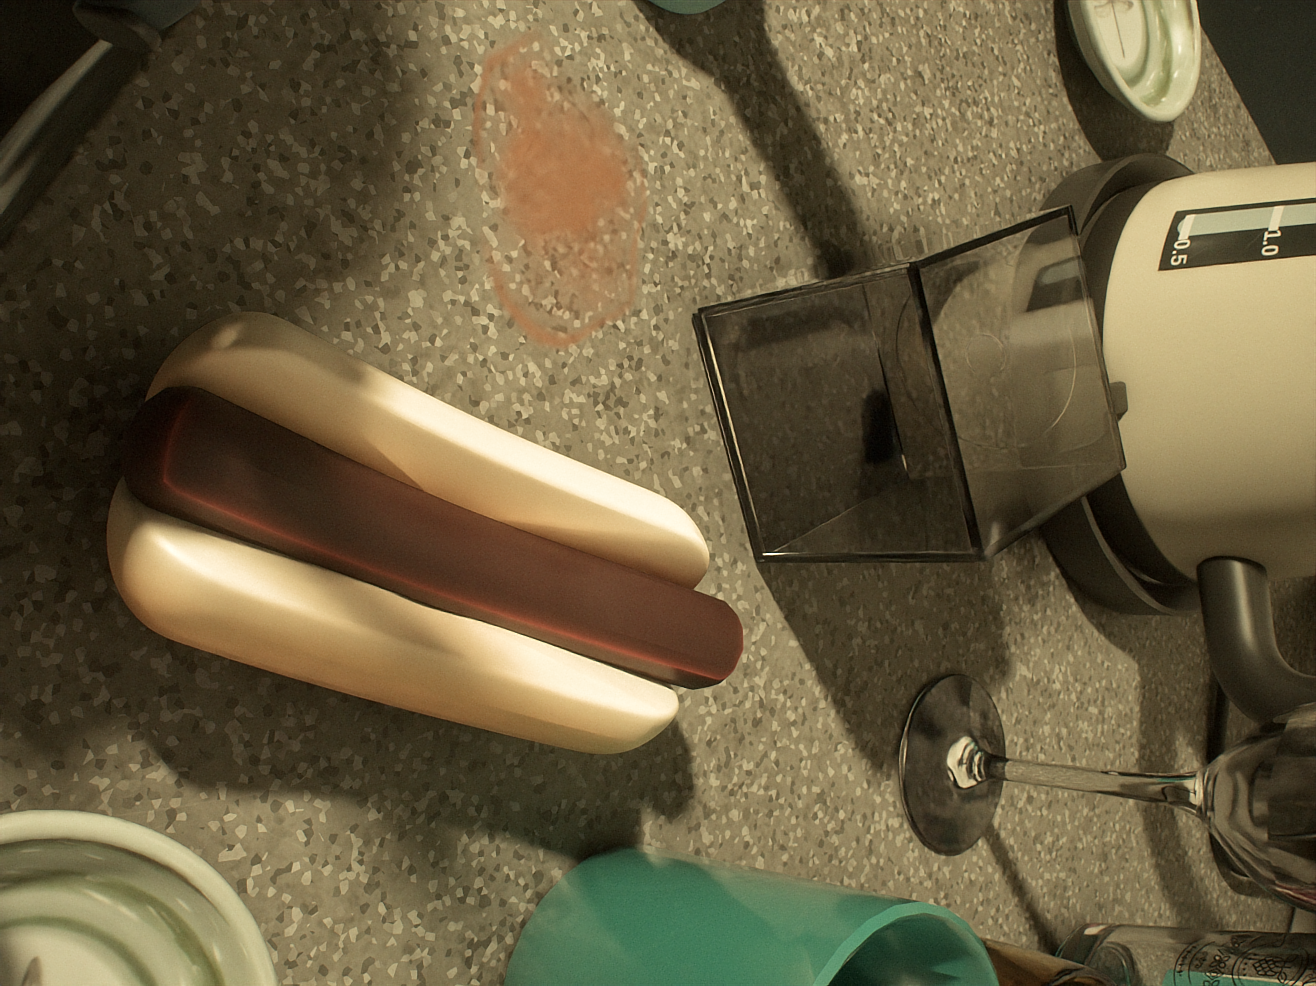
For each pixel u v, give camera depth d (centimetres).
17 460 24.5
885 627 41.8
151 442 21.7
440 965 30.1
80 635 25.2
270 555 23.9
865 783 40.7
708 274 37.2
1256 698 43.3
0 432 24.4
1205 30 142.0
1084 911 48.9
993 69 47.6
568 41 34.2
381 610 25.4
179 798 26.3
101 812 25.2
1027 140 48.9
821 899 27.8
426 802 30.1
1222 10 142.1
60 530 25.0
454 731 30.7
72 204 25.5
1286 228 42.3
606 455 34.3
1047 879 47.2
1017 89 48.7
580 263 34.1
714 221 37.5
